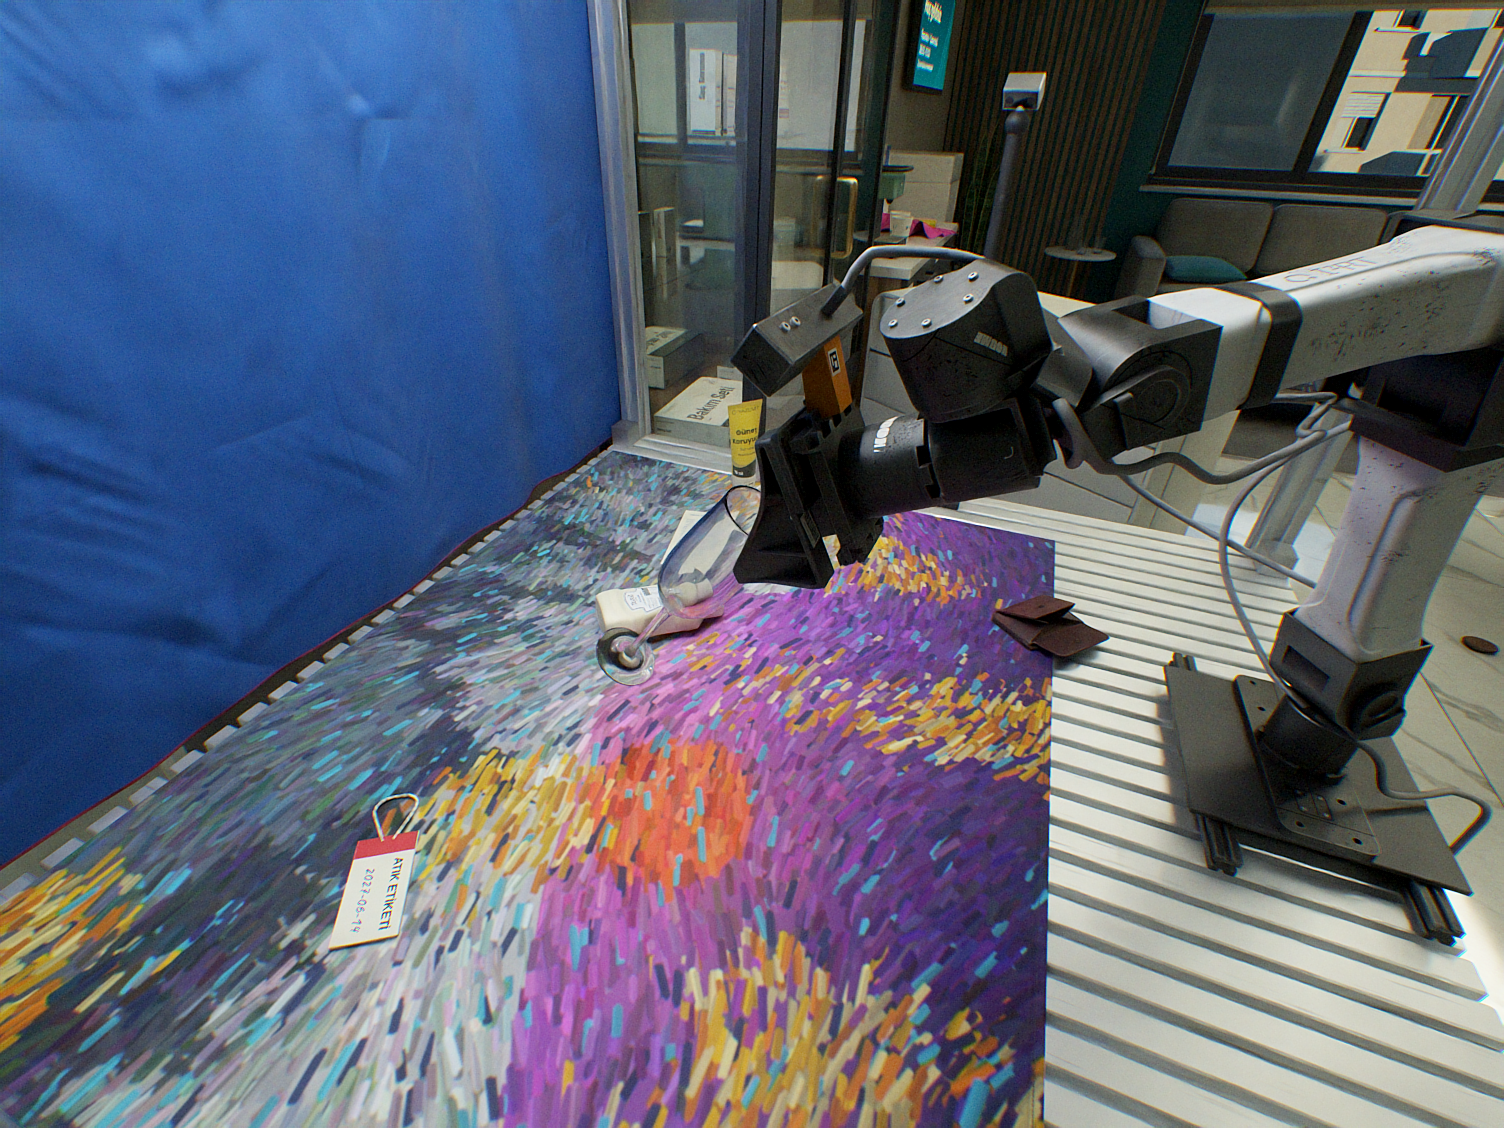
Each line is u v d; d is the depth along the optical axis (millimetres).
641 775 633
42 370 498
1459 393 398
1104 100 4317
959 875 556
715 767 642
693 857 565
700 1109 423
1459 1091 440
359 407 739
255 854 559
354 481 755
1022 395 348
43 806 560
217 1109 418
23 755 539
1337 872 566
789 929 517
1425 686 1839
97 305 522
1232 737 653
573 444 1149
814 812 603
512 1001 472
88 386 526
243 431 640
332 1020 460
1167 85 4174
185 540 617
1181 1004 480
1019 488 368
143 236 537
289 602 726
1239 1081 442
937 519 1042
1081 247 4618
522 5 837
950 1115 423
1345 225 3949
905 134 3586
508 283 943
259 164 595
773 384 355
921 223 2445
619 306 1147
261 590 696
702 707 706
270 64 586
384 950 498
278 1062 439
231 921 513
